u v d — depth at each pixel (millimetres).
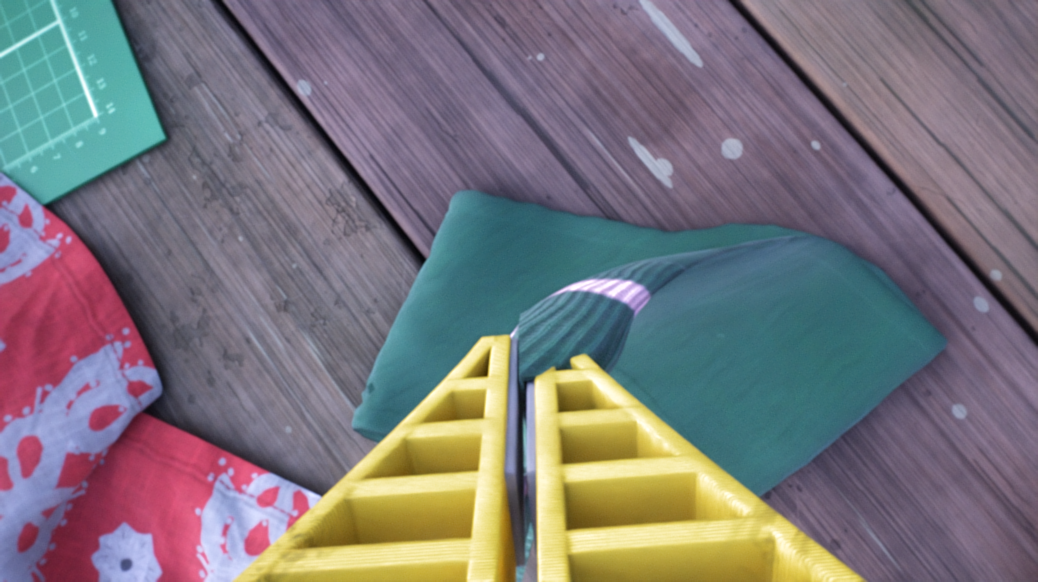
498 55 260
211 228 270
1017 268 233
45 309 259
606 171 252
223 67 273
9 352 251
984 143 236
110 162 274
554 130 256
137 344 265
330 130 267
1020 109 235
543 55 257
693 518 77
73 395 253
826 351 231
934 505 233
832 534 237
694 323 231
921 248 238
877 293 226
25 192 277
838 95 243
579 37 256
